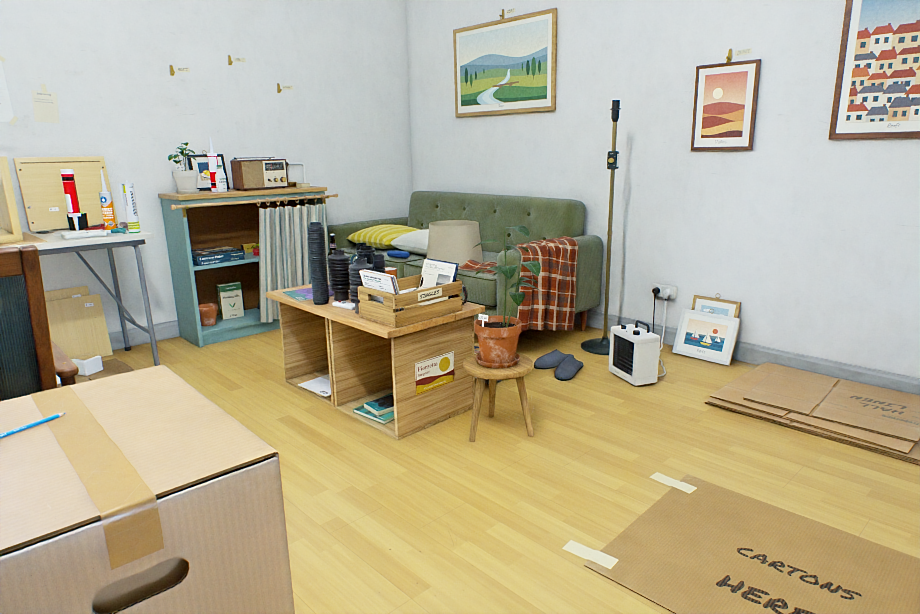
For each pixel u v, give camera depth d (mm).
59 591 554
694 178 3094
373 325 2221
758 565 1578
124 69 3223
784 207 2814
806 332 2847
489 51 3874
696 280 3188
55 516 567
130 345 3465
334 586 1532
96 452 685
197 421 763
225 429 740
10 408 811
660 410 2524
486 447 2233
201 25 3449
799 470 2043
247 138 3744
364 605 1466
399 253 3664
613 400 2631
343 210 4310
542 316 3106
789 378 2734
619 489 1946
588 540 1696
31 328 1351
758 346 3011
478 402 2252
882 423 2281
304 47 3899
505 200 3789
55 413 791
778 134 2774
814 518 1780
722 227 3038
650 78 3162
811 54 2622
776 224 2853
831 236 2697
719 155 2982
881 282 2593
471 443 2265
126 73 3232
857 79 2502
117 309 3399
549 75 3584
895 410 2389
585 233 3635
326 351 3015
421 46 4345
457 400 2493
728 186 2979
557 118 3625
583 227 3532
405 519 1805
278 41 3774
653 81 3154
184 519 622
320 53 3983
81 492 606
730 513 1803
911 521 1759
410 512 1840
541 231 3593
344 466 2114
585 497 1905
